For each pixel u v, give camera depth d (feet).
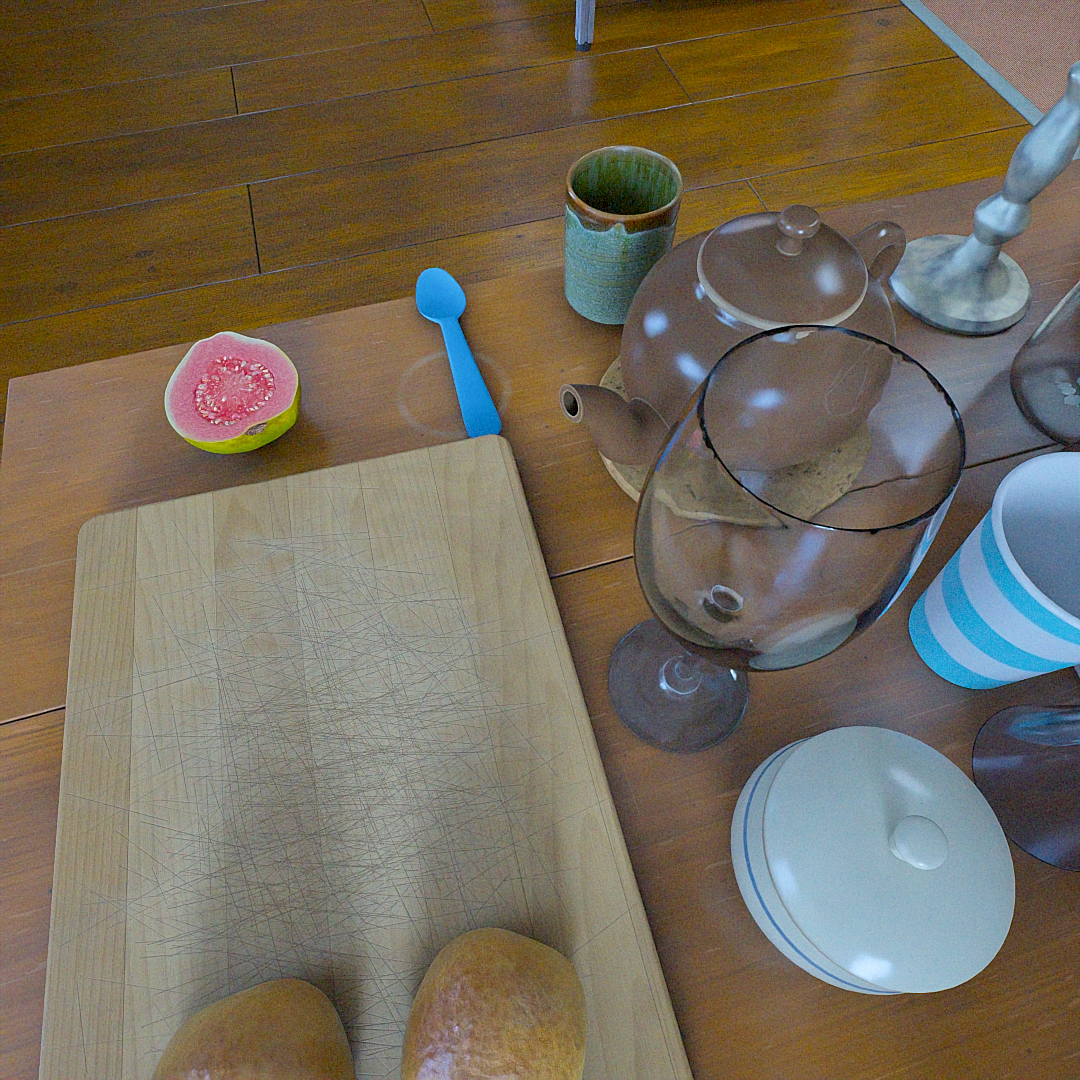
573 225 1.401
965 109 6.201
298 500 1.297
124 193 5.706
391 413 1.485
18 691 1.200
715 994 0.985
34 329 4.981
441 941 0.955
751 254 1.070
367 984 0.932
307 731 1.093
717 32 6.841
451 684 1.127
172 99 6.340
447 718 1.101
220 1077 0.754
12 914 1.038
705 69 6.527
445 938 0.957
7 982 0.997
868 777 0.858
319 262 5.302
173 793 1.049
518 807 1.037
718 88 6.381
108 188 5.737
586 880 0.990
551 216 5.542
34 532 1.351
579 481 1.400
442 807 1.038
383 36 6.841
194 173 5.825
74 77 6.522
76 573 1.228
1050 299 1.637
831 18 6.958
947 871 0.803
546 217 5.536
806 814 0.846
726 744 1.151
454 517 1.277
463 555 1.240
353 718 1.102
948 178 5.739
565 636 1.171
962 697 1.186
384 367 1.547
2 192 5.719
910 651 1.226
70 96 6.376
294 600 1.200
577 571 1.310
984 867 0.813
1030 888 1.047
